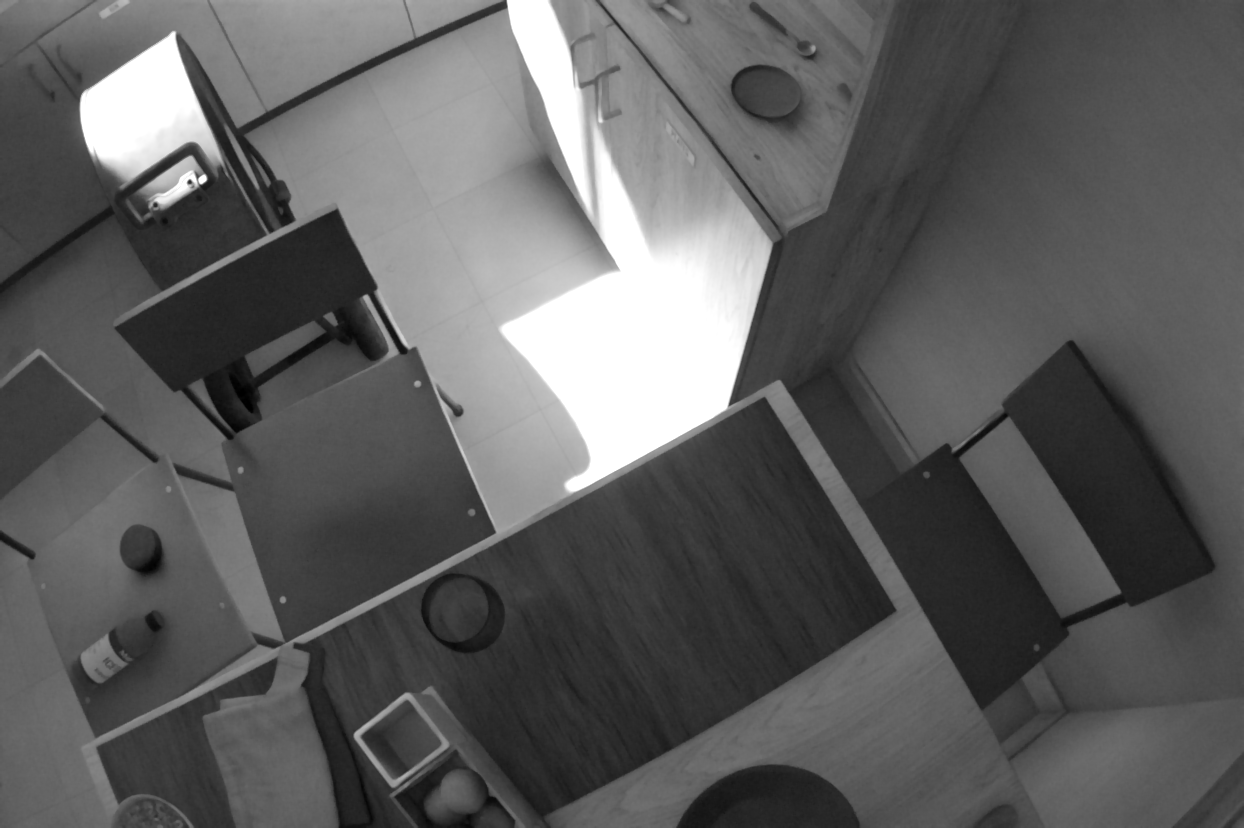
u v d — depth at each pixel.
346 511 1.305
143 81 1.293
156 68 1.304
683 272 1.451
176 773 0.891
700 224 1.254
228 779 0.888
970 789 0.877
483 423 1.838
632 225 1.600
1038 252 1.035
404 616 0.967
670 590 0.975
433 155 2.097
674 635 0.956
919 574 1.252
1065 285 1.011
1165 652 1.087
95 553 1.279
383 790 0.893
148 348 1.089
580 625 0.962
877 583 0.970
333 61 2.033
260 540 1.289
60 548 1.281
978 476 1.480
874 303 1.522
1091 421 0.998
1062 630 1.208
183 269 1.369
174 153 1.204
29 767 1.538
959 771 0.886
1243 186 0.644
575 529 1.002
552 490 1.784
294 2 1.789
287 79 1.995
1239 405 0.775
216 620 1.241
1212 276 0.744
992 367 1.278
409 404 1.367
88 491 1.793
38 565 1.269
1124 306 0.913
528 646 0.954
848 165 0.950
